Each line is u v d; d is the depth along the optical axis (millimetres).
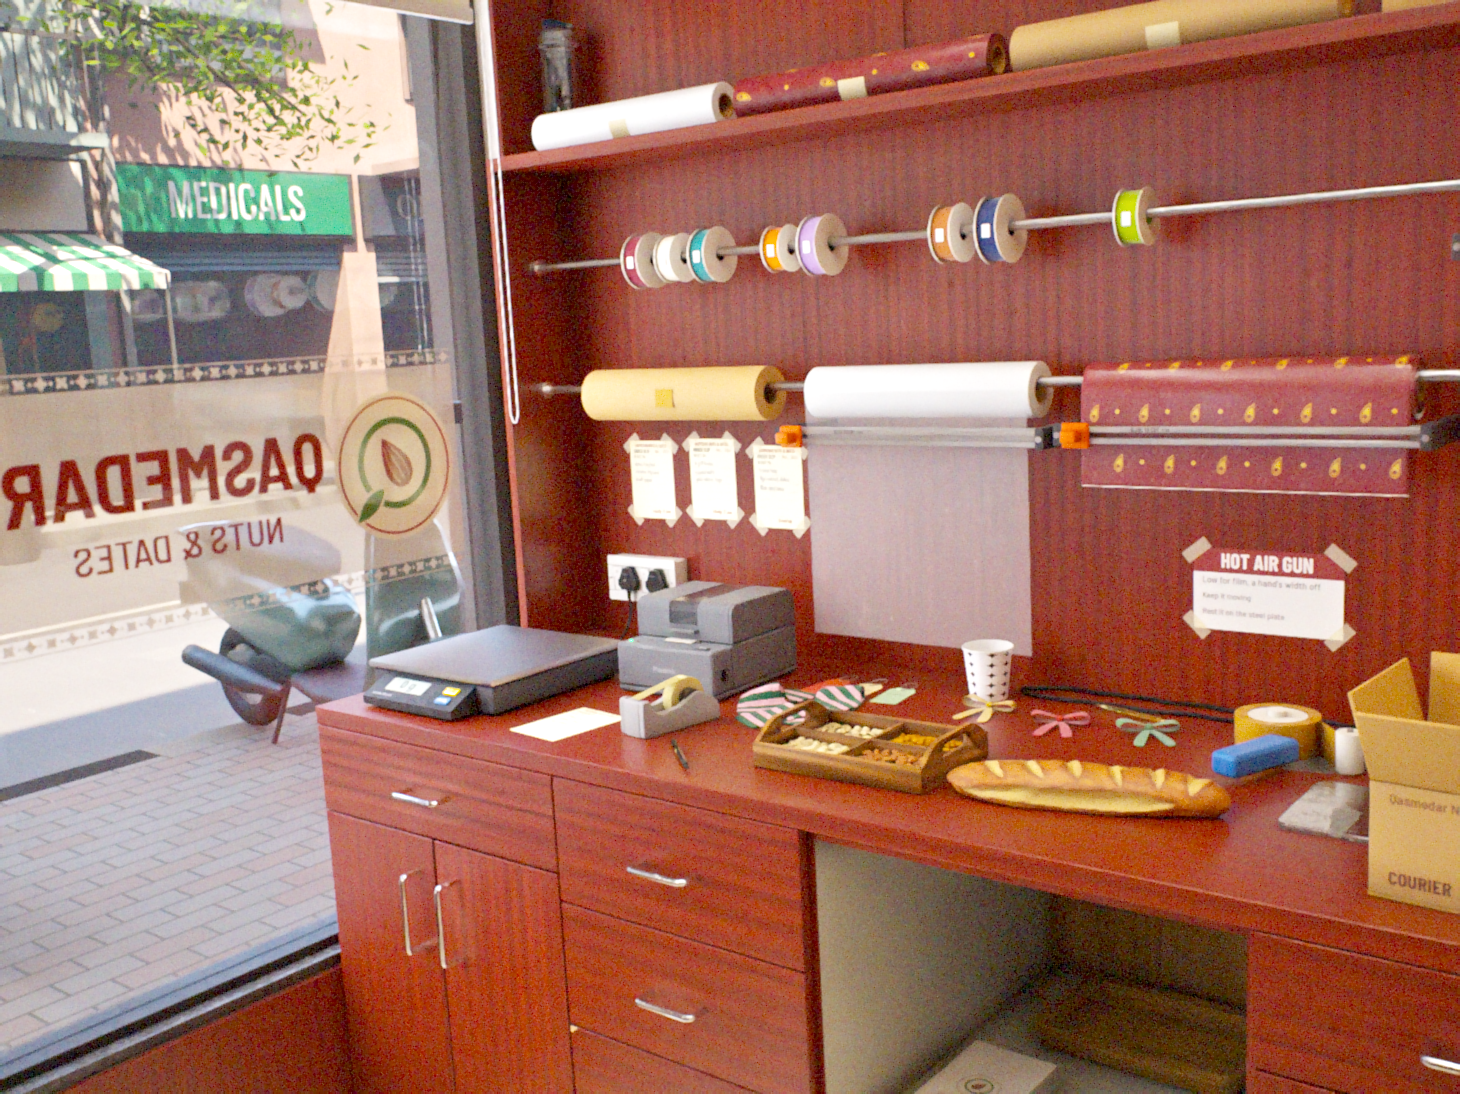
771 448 2562
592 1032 2103
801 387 2380
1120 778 1703
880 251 2361
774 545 2592
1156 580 2151
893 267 2351
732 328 2576
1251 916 1447
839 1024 1880
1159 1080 2005
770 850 1833
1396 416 1784
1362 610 1973
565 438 2817
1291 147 1938
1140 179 2074
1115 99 2079
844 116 2154
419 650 2503
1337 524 1976
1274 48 1761
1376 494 1811
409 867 2318
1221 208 1911
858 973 1909
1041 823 1691
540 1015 2169
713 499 2664
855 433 2249
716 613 2332
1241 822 1660
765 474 2579
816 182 2418
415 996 2361
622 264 2531
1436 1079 1358
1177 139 2032
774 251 2342
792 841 1807
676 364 2670
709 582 2527
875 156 2340
